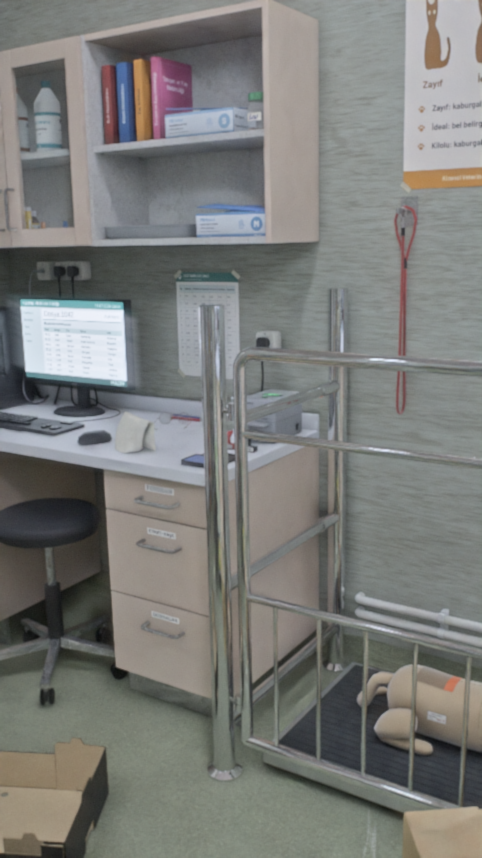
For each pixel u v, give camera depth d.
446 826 1.582
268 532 2.424
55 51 2.510
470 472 2.397
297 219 2.372
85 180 2.551
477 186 2.222
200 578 2.285
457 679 2.208
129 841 1.944
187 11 2.589
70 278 3.022
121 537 2.417
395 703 2.223
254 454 2.345
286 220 2.321
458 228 2.273
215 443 1.966
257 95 2.244
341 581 2.640
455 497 2.438
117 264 2.949
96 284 3.021
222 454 1.977
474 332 2.308
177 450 2.407
